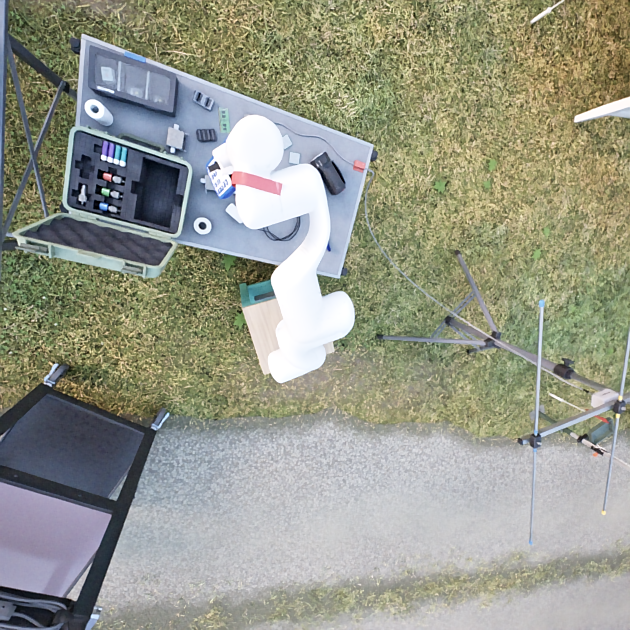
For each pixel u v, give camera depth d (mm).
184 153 996
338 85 1602
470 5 1669
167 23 1360
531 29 1786
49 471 1541
